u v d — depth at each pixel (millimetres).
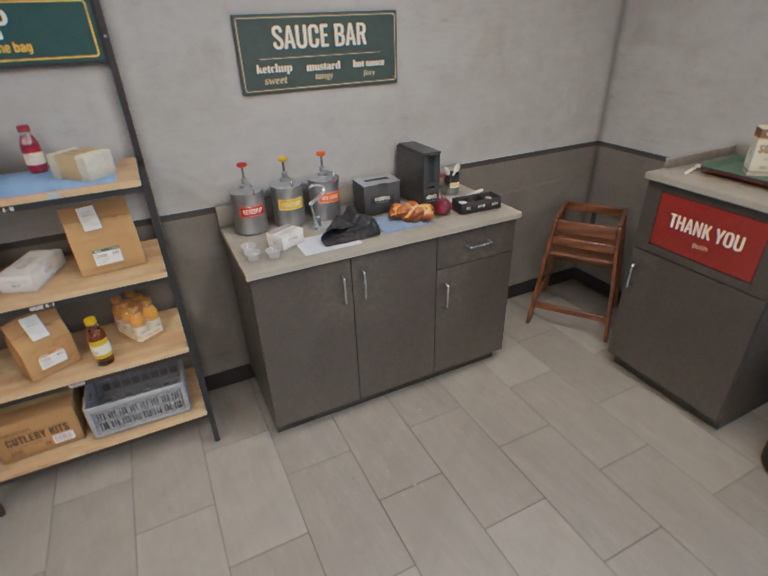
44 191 1597
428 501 2010
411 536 1878
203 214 2224
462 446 2259
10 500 2075
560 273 3535
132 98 1907
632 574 1728
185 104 1998
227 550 1850
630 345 2547
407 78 2373
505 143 2808
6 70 1706
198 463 2218
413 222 2235
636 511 1942
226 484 2113
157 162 2046
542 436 2297
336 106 2278
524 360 2799
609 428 2328
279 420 2245
